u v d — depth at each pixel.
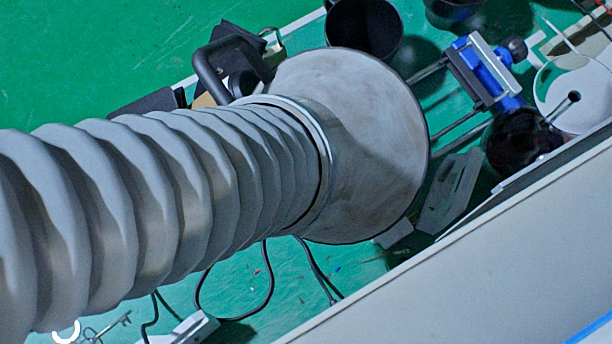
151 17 1.697
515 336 0.206
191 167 0.263
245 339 0.696
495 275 0.211
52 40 1.678
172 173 0.261
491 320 0.207
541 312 0.208
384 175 0.456
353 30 0.759
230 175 0.281
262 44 0.703
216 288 0.711
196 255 0.269
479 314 0.207
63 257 0.214
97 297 0.242
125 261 0.233
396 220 0.501
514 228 0.215
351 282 0.713
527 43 0.796
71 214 0.214
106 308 0.245
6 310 0.204
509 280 0.211
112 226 0.229
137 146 0.249
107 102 1.629
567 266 0.212
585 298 0.209
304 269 0.717
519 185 0.303
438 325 0.206
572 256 0.213
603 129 0.258
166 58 1.664
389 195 0.471
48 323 0.231
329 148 0.380
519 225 0.216
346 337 0.205
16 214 0.202
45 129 0.247
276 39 0.741
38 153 0.221
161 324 0.700
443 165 0.688
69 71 1.653
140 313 0.703
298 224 0.389
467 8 0.710
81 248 0.217
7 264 0.198
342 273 0.716
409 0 0.813
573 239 0.214
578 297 0.209
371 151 0.441
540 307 0.208
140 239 0.243
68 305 0.221
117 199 0.229
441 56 0.724
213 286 0.712
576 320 0.207
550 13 0.809
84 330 0.698
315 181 0.372
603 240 0.214
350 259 0.721
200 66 0.408
